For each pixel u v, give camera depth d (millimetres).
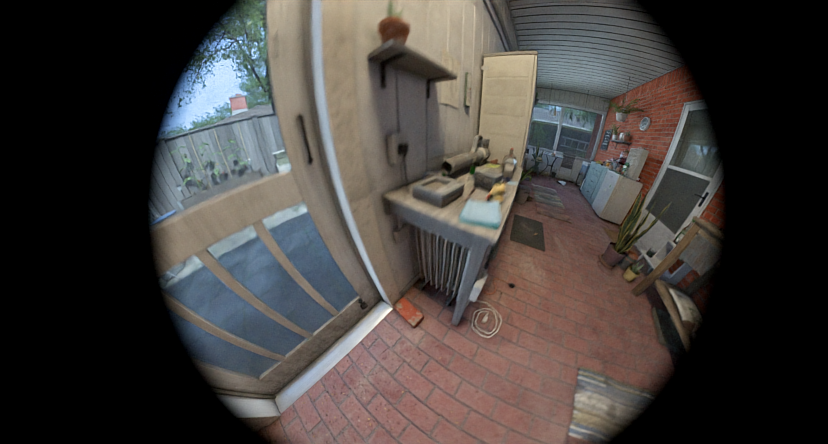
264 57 152
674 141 615
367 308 784
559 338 603
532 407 331
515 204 2188
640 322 469
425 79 522
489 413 347
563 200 2397
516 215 1888
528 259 1220
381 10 245
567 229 1596
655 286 501
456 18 483
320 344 507
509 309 837
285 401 251
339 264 555
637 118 1250
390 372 519
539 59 1722
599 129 2595
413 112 545
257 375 220
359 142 386
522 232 1564
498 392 426
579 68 1524
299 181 350
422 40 414
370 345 630
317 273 1007
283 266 349
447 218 419
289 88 233
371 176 490
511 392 415
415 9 315
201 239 136
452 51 575
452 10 436
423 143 666
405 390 449
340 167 363
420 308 869
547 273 1060
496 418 322
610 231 1485
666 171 770
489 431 276
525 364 524
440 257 761
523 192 2088
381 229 610
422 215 458
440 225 449
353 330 684
